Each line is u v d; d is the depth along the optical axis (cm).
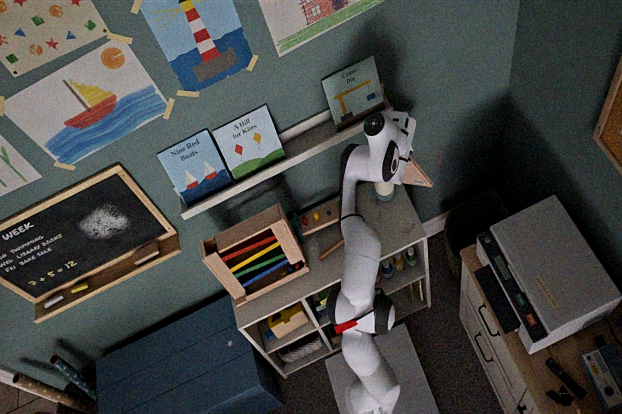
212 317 250.5
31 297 207.9
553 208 187.7
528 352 180.9
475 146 245.4
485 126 236.2
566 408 171.7
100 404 243.8
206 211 210.2
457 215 269.2
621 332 178.3
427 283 248.8
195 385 236.5
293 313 232.9
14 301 208.9
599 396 169.0
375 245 143.9
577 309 169.6
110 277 208.7
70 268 204.5
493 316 191.5
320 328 243.4
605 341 178.2
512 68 210.9
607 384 167.9
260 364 248.6
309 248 221.9
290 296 213.6
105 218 190.9
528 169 230.2
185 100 166.0
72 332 239.8
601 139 164.3
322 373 272.0
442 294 275.7
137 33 143.5
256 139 184.2
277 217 188.7
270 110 182.2
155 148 176.2
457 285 276.0
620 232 175.0
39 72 141.8
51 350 244.6
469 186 271.1
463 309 243.6
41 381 262.0
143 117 164.8
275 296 215.3
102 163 172.8
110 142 167.5
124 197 186.5
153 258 207.8
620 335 177.9
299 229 215.4
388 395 166.1
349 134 189.4
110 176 176.8
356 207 225.6
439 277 280.5
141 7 138.4
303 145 192.5
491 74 210.7
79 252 199.5
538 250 181.9
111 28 139.9
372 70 181.5
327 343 260.3
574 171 190.9
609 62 149.2
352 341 150.3
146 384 242.7
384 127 146.1
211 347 243.3
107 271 210.5
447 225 261.3
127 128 165.7
